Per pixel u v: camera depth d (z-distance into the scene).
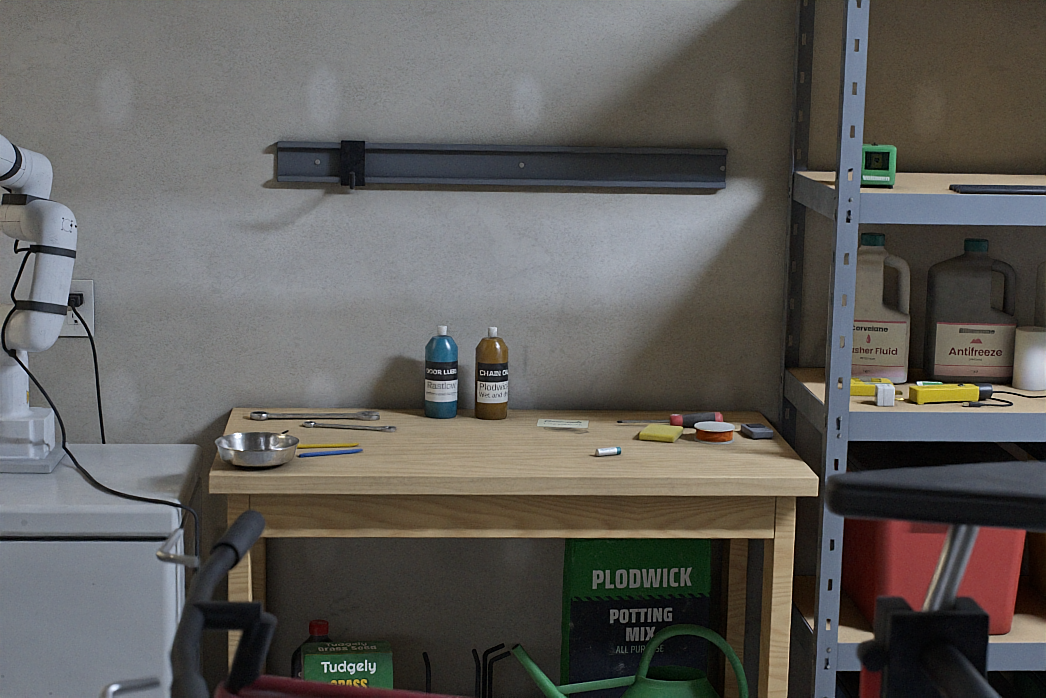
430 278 4.083
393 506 3.605
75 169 3.998
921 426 3.704
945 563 1.799
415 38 3.998
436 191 4.053
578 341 4.126
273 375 4.096
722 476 3.598
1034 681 4.035
